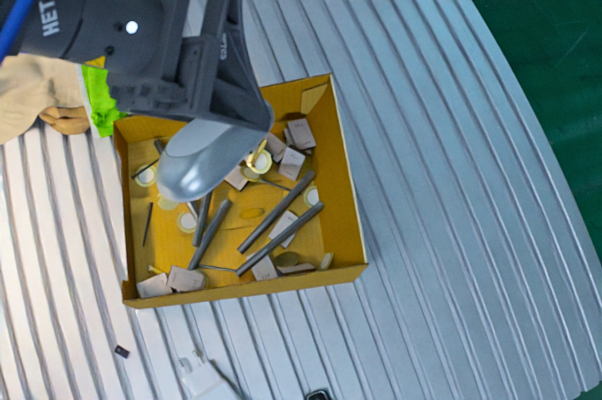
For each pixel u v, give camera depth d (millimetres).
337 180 539
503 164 621
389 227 594
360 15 673
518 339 570
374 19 672
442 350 567
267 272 560
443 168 616
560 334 564
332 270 480
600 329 567
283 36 659
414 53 660
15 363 532
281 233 564
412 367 551
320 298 569
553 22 1590
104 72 609
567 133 1470
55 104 596
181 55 324
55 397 536
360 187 605
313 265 573
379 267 593
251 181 596
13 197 587
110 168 601
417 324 564
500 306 572
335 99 521
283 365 547
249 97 362
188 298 520
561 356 557
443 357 566
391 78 647
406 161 617
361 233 484
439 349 569
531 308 582
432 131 642
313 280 518
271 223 575
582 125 1481
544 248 593
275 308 576
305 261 574
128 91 335
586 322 569
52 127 613
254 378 542
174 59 310
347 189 513
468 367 552
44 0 248
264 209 585
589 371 552
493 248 591
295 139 583
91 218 584
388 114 633
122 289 506
